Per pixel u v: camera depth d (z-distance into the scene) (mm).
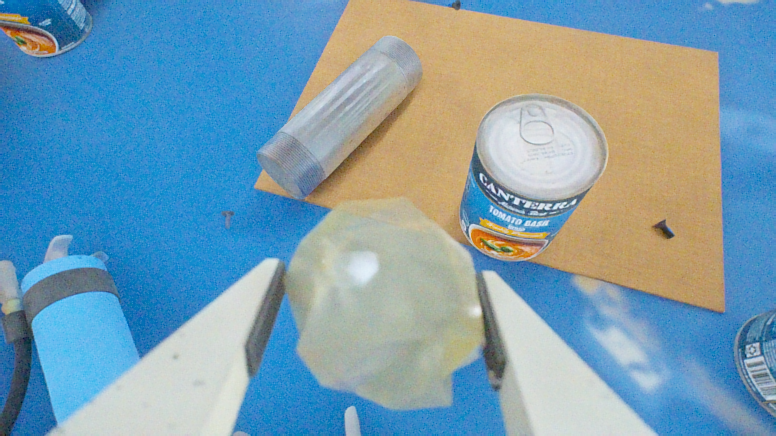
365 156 439
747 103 455
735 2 522
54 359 309
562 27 510
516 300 111
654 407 330
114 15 557
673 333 354
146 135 468
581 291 372
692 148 428
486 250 379
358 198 418
